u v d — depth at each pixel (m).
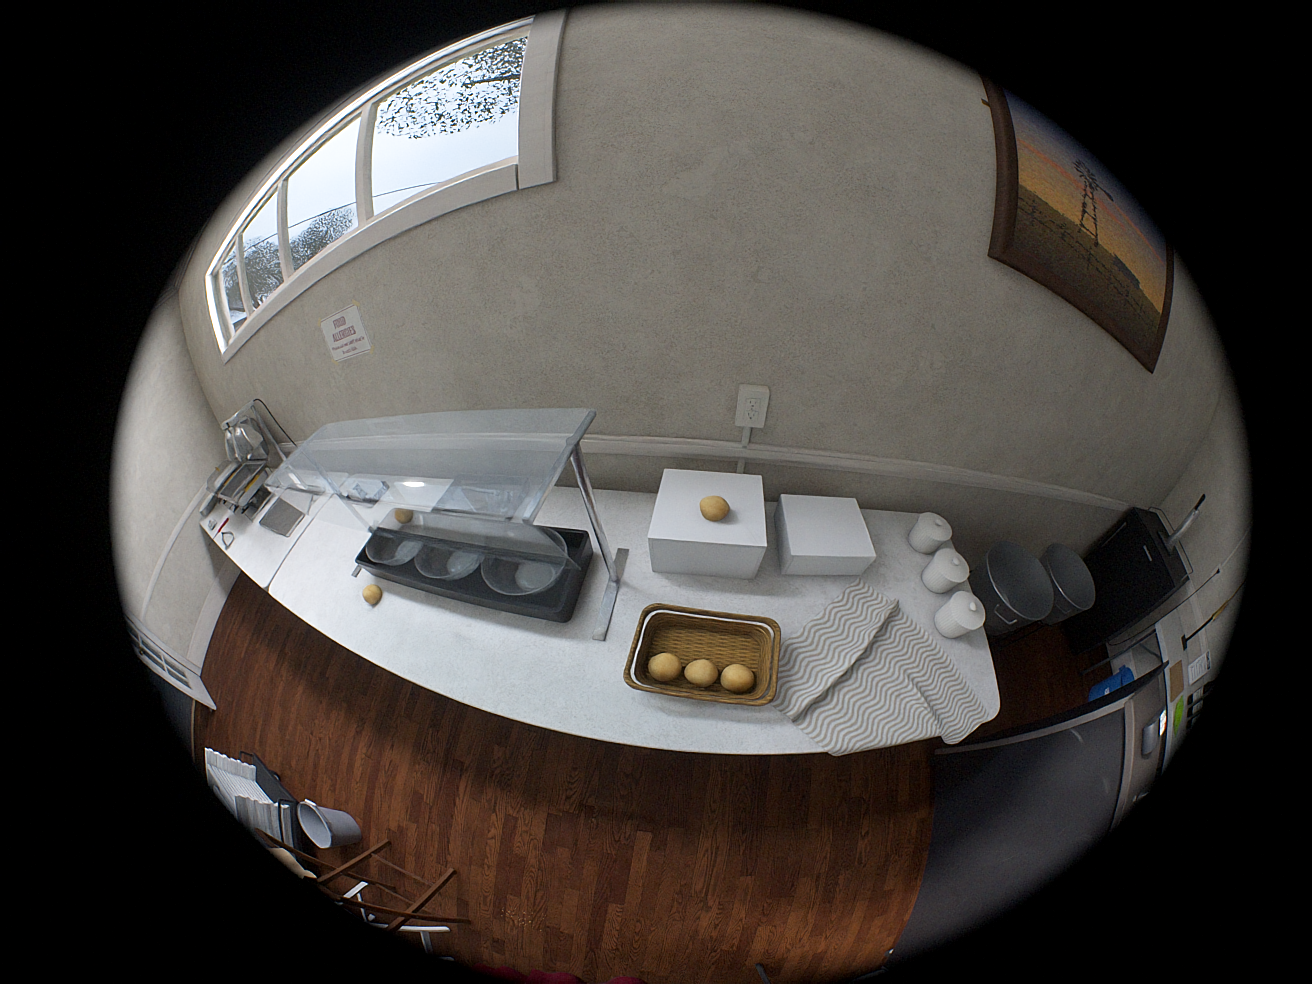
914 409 0.761
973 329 0.547
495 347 0.750
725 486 0.838
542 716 0.556
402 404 0.908
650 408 0.875
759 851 0.677
